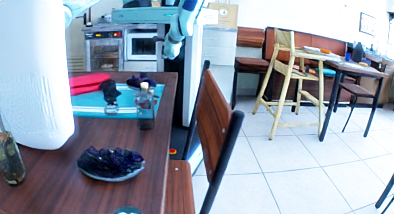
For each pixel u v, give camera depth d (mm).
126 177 320
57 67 310
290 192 1299
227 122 412
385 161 1533
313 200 1211
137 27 2017
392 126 2255
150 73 915
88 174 308
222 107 461
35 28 269
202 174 1464
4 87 304
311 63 2836
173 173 788
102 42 2059
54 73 310
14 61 285
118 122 503
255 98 2906
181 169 814
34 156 334
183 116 1479
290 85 2596
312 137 1989
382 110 2820
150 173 349
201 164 1568
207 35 2131
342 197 1201
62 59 314
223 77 2307
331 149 1781
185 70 1363
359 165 1523
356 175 1404
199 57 1374
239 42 2623
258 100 2337
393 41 2835
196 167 1391
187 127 1494
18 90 306
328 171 1485
